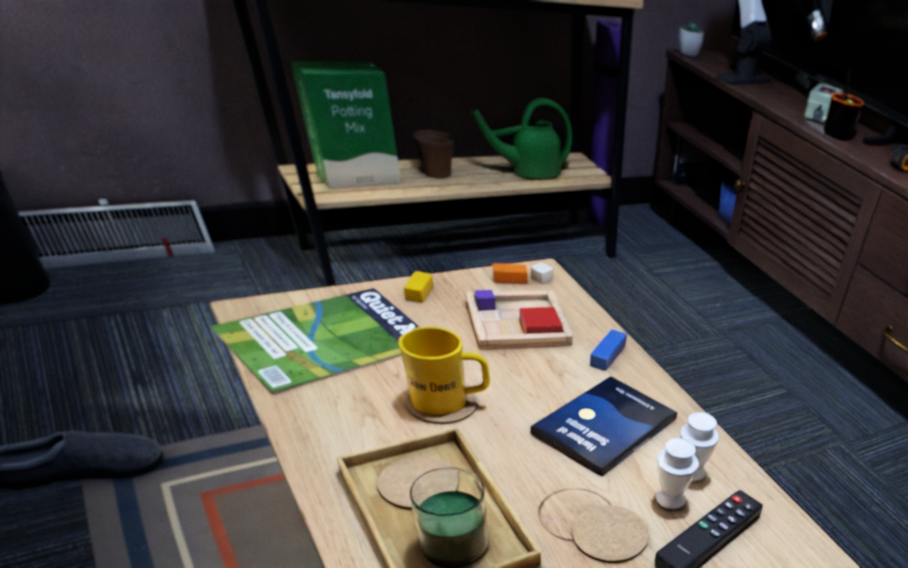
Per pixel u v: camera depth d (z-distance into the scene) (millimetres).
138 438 1384
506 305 1183
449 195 1965
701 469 971
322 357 1005
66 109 1672
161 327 1715
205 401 1565
